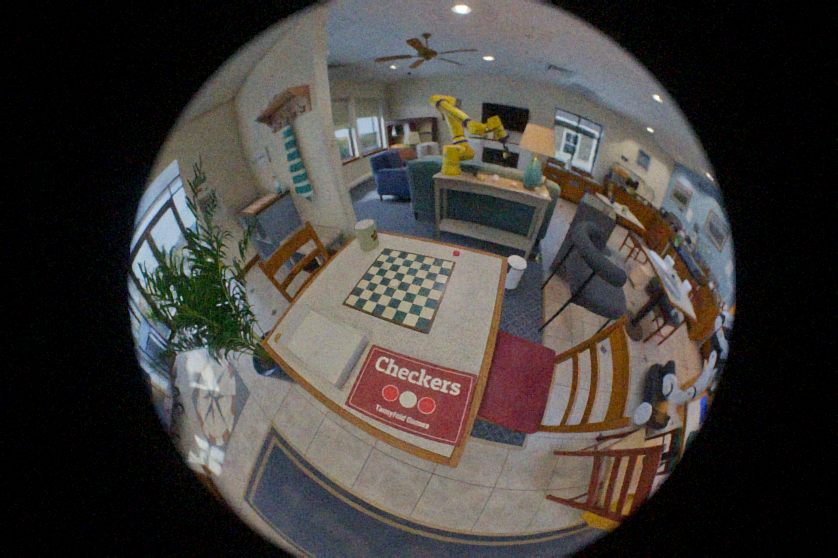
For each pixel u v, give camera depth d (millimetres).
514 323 1372
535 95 2133
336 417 907
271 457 559
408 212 2646
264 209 1231
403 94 3079
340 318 581
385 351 469
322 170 1148
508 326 1358
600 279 944
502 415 567
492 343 513
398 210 2711
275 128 849
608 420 255
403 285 668
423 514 478
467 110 3058
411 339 532
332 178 1181
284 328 544
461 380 414
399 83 2821
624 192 2237
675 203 1237
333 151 1046
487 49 999
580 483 418
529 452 719
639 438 254
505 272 709
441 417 354
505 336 803
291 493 394
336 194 1295
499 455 742
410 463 740
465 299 626
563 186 3093
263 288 1692
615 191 2368
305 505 357
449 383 410
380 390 398
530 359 713
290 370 440
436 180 1538
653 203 2047
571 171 2945
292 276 828
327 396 404
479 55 1248
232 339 441
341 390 421
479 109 2943
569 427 381
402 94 3083
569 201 3319
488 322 563
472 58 1406
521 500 477
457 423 343
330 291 663
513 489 554
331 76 1501
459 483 638
